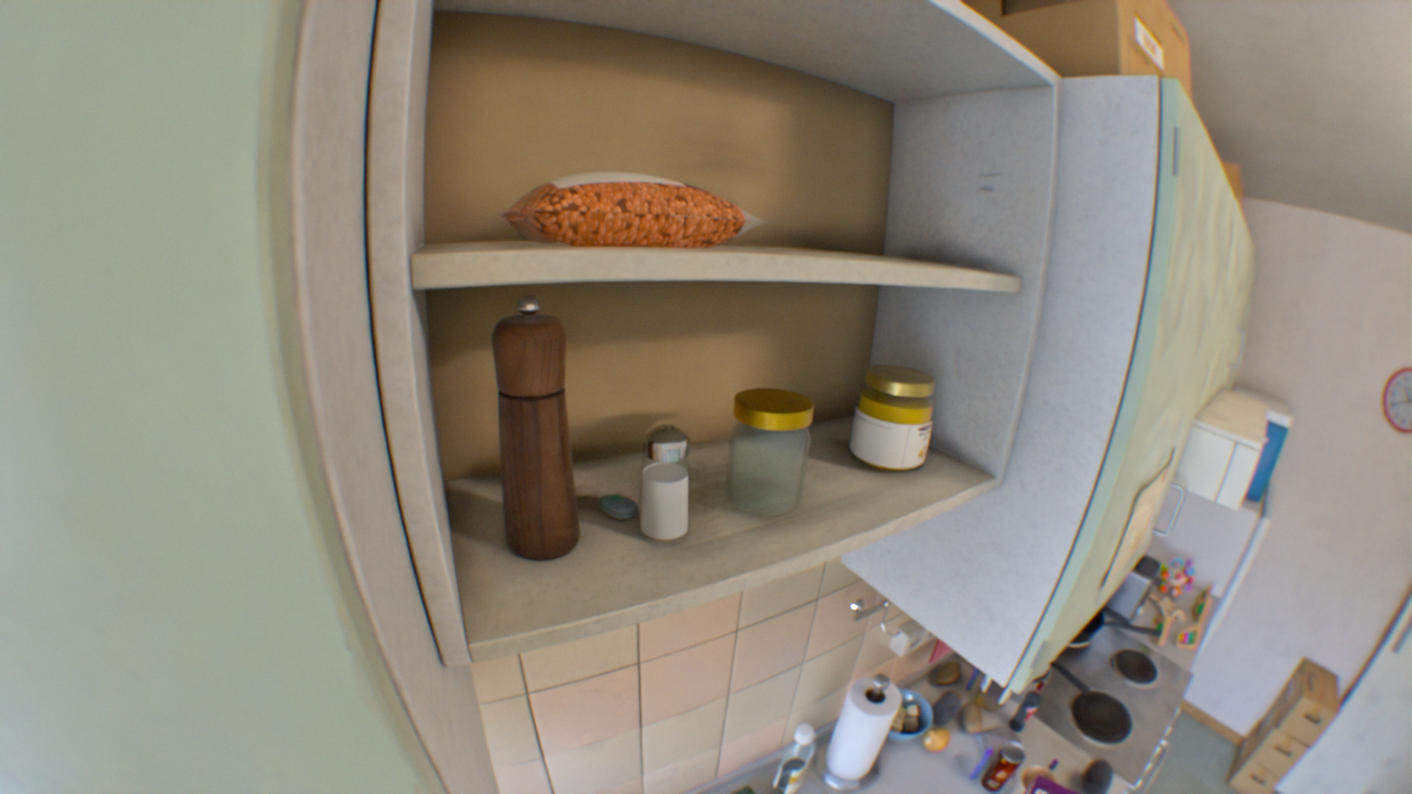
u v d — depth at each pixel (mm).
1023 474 477
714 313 513
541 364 298
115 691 67
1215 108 734
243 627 86
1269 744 938
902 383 464
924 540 606
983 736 875
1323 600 1008
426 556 225
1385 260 763
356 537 121
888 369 510
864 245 584
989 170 454
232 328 74
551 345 299
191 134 59
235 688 87
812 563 368
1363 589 837
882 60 407
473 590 296
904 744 902
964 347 516
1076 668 1042
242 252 71
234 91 61
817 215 539
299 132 84
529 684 542
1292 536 1191
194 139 60
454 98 340
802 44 396
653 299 477
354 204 154
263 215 72
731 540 376
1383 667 608
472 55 334
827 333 595
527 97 367
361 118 155
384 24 150
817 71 467
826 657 835
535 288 421
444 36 318
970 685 1025
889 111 545
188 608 78
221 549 81
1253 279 1001
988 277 410
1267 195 1143
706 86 435
